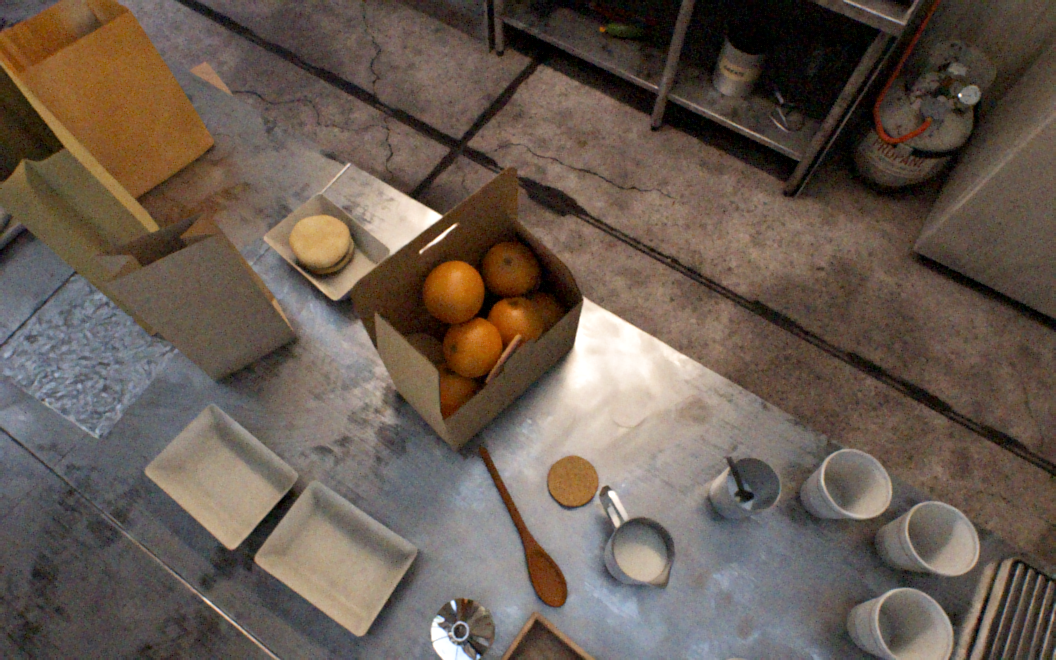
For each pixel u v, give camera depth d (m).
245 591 0.763
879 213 2.117
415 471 0.824
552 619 0.751
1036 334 1.931
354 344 0.900
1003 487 1.736
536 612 0.709
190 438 0.815
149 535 0.790
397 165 2.194
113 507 0.804
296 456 0.832
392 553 0.780
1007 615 0.734
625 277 2.010
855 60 2.162
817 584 0.768
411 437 0.843
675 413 0.858
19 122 0.770
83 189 0.679
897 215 2.114
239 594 0.762
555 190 2.152
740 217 2.108
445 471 0.825
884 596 0.675
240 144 1.051
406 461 0.830
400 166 2.192
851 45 2.202
